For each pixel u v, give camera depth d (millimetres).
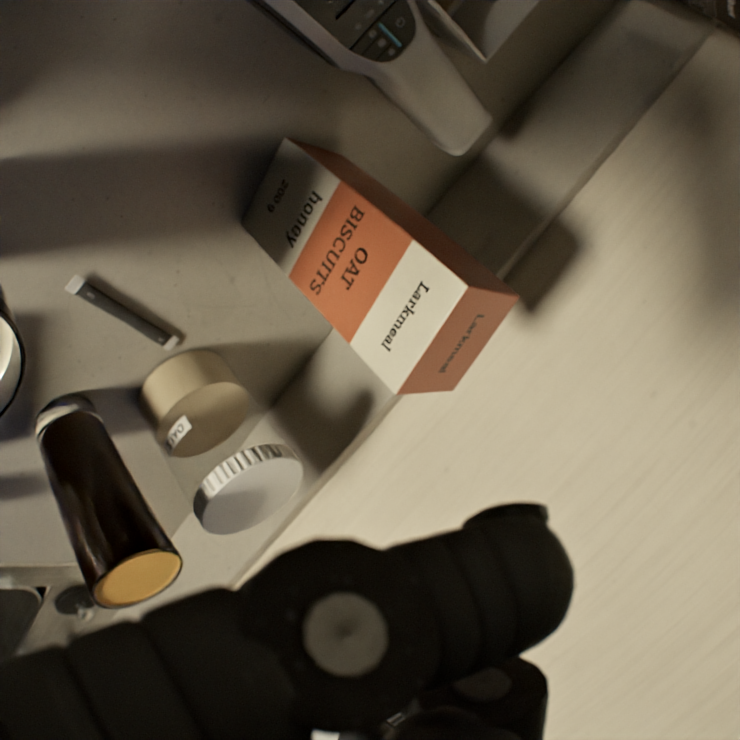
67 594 553
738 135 386
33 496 438
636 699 374
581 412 435
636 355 418
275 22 276
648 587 387
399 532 499
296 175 355
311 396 544
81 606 570
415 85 318
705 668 351
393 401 509
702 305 394
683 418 393
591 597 408
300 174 353
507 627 52
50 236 304
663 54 407
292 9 241
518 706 57
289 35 292
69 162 280
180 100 298
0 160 250
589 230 449
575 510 426
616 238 436
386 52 289
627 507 406
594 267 443
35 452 409
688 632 364
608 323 432
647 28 416
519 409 461
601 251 442
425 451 498
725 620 351
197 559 593
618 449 416
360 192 327
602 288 438
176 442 403
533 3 320
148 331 399
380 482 516
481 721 55
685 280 403
